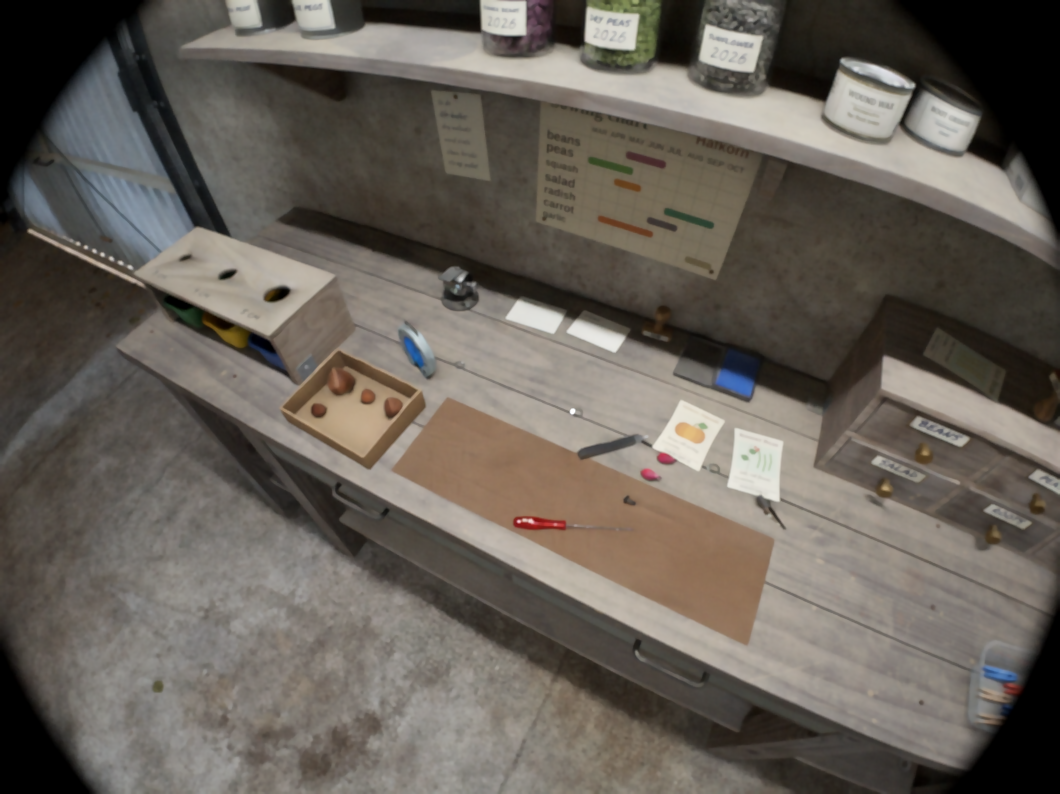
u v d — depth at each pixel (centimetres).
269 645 138.0
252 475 138.0
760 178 69.7
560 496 75.4
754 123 45.9
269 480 145.4
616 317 98.7
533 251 101.3
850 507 73.8
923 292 68.9
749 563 69.0
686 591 66.8
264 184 126.4
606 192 83.6
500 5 51.0
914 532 71.0
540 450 80.3
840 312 78.6
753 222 75.2
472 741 124.4
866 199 64.1
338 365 89.2
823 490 75.6
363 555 154.5
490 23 53.3
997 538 64.4
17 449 177.7
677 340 94.9
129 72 107.7
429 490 76.1
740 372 88.1
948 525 71.4
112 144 160.1
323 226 118.8
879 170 41.9
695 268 86.3
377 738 124.5
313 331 86.4
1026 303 60.7
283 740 123.3
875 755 99.8
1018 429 56.5
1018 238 38.5
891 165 42.0
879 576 67.2
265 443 99.8
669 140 72.0
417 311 100.1
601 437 81.9
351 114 96.0
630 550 70.3
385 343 94.9
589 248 94.2
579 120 76.2
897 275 69.3
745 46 45.2
